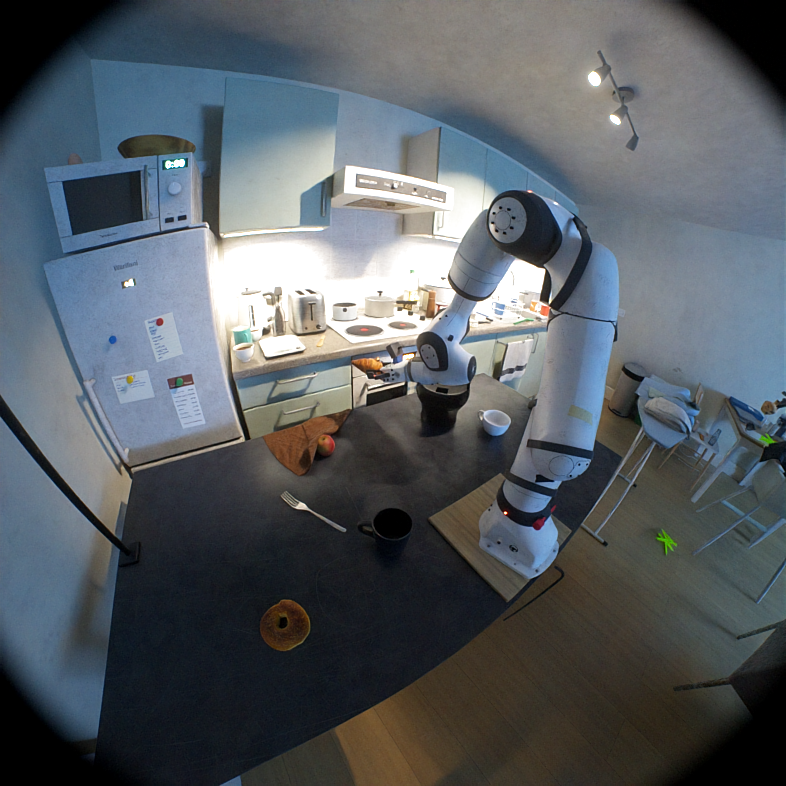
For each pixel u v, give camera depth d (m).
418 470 0.775
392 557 0.529
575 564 1.093
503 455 0.844
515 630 0.832
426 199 1.088
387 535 0.573
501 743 0.424
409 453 0.837
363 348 1.145
